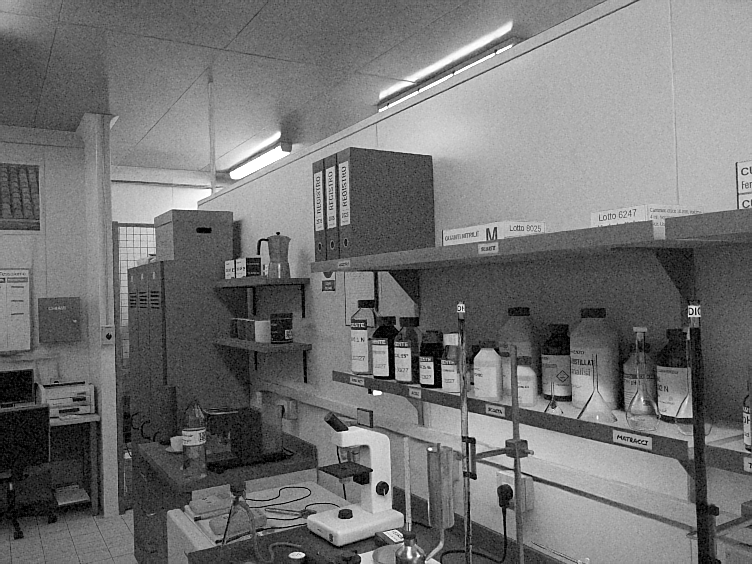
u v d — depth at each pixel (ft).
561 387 4.595
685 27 4.047
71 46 11.462
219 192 12.264
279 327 8.782
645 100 4.303
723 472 3.885
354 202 5.831
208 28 10.867
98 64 12.381
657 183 4.236
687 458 3.238
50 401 15.502
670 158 4.152
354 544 5.944
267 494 8.030
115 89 13.891
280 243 8.847
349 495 7.996
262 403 10.093
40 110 15.257
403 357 5.673
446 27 11.124
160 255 11.345
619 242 3.312
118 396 15.730
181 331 10.441
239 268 10.045
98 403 16.027
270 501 7.756
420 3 10.160
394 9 10.349
